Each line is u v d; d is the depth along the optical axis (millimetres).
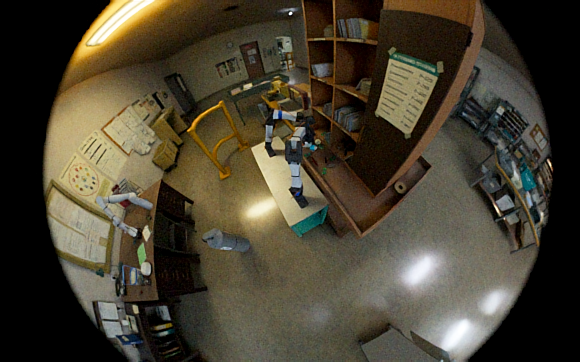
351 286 1081
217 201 1912
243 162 2329
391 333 550
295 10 2813
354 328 767
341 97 814
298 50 5522
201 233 1606
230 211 1792
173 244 1072
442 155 1880
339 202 867
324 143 1278
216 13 1524
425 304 691
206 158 2570
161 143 2445
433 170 1730
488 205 1009
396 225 1386
